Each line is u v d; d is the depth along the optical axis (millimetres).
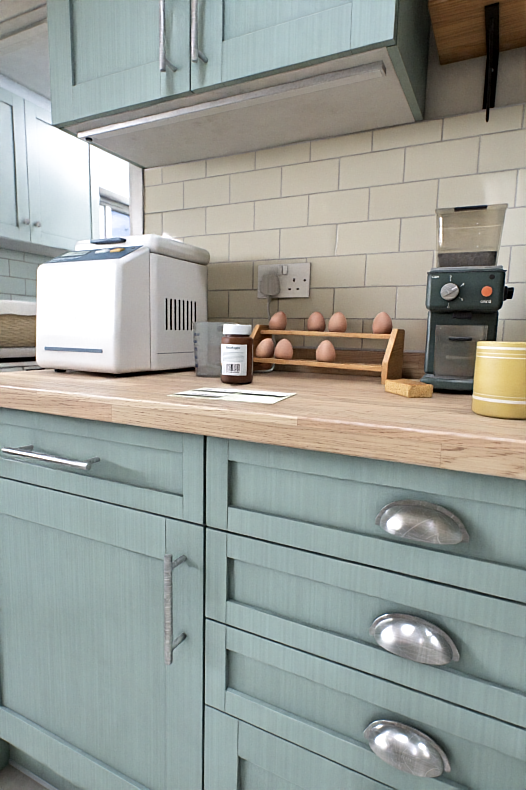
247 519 655
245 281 1254
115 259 937
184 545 711
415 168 1035
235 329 875
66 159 2697
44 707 925
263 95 901
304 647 636
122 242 1043
